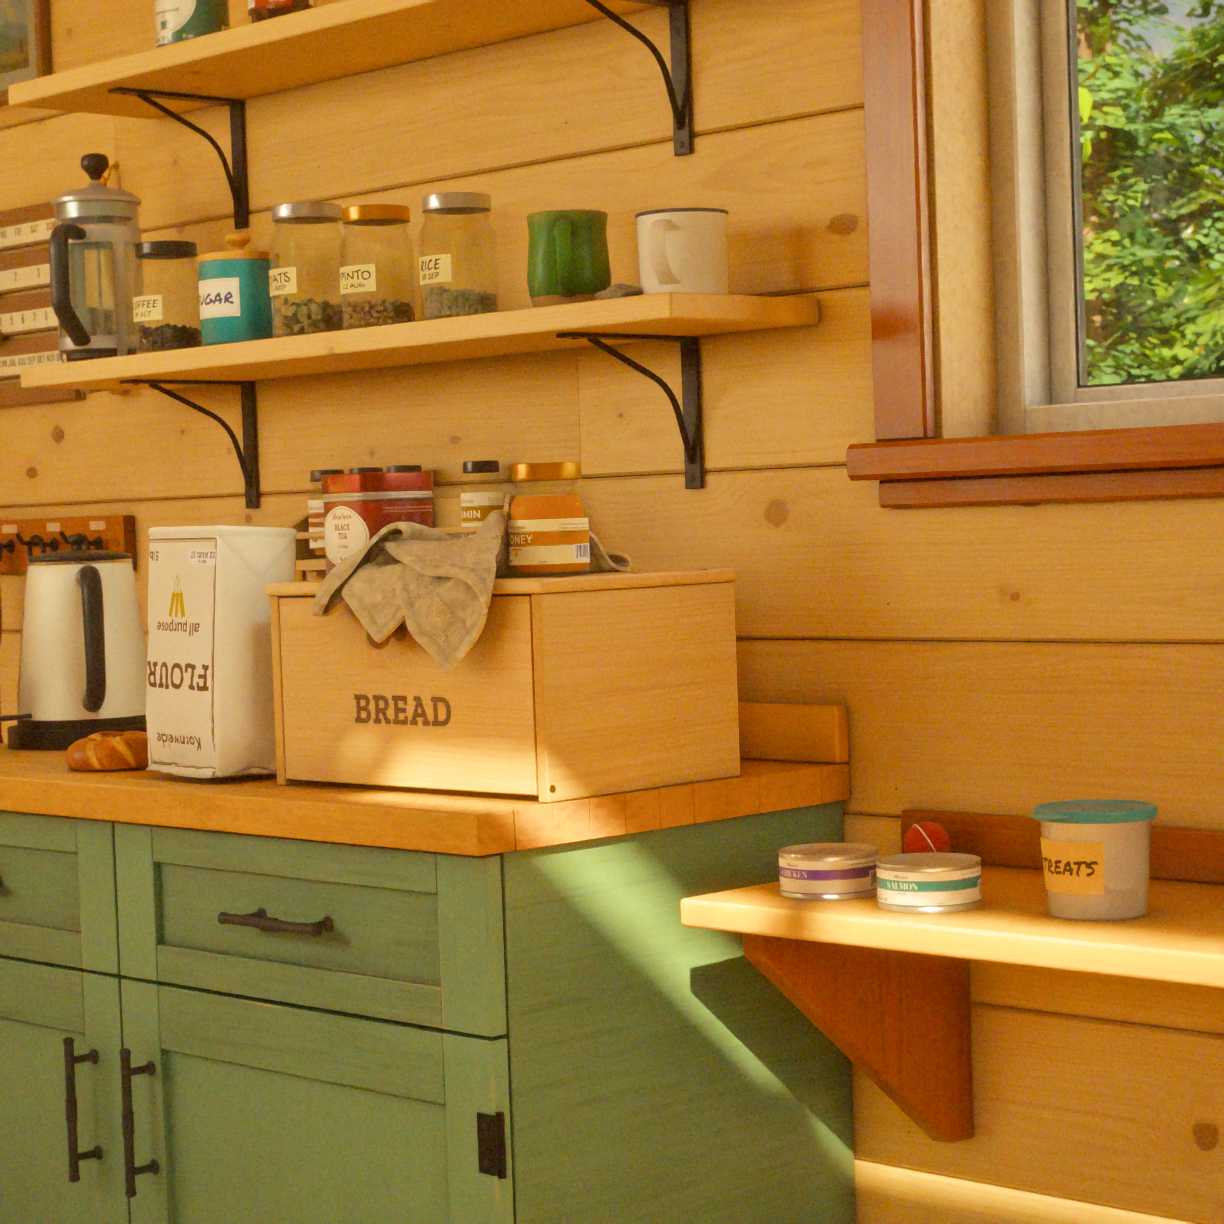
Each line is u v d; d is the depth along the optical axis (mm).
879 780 2516
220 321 2897
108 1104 2633
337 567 2427
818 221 2535
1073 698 2355
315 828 2352
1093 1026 2357
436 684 2353
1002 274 2491
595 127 2740
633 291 2498
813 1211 2513
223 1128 2513
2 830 2746
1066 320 2492
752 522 2614
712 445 2646
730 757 2434
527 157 2814
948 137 2448
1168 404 2370
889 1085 2375
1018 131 2475
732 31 2601
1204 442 2201
